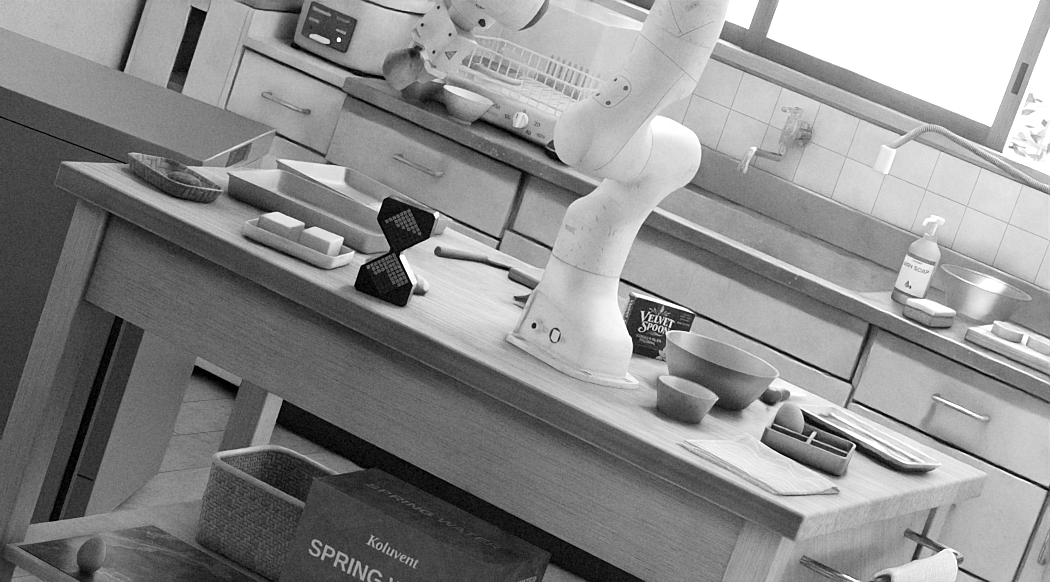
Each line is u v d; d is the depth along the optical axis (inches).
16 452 180.58
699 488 157.32
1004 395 230.58
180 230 173.10
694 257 243.15
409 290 169.77
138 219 174.53
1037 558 228.00
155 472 231.69
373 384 168.83
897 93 259.31
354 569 171.66
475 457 165.70
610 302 170.90
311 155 264.65
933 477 174.90
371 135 257.82
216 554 193.85
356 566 171.60
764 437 166.65
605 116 167.29
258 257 170.55
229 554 193.39
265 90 266.91
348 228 181.01
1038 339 234.20
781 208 262.32
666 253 244.36
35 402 179.84
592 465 162.19
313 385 170.77
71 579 179.61
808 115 261.59
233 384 273.17
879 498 164.63
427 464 167.19
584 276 170.21
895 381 234.88
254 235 173.57
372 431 168.90
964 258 254.23
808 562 161.60
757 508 155.73
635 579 248.36
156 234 174.16
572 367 168.39
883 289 253.75
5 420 209.75
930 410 233.51
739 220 260.14
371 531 171.09
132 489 224.72
